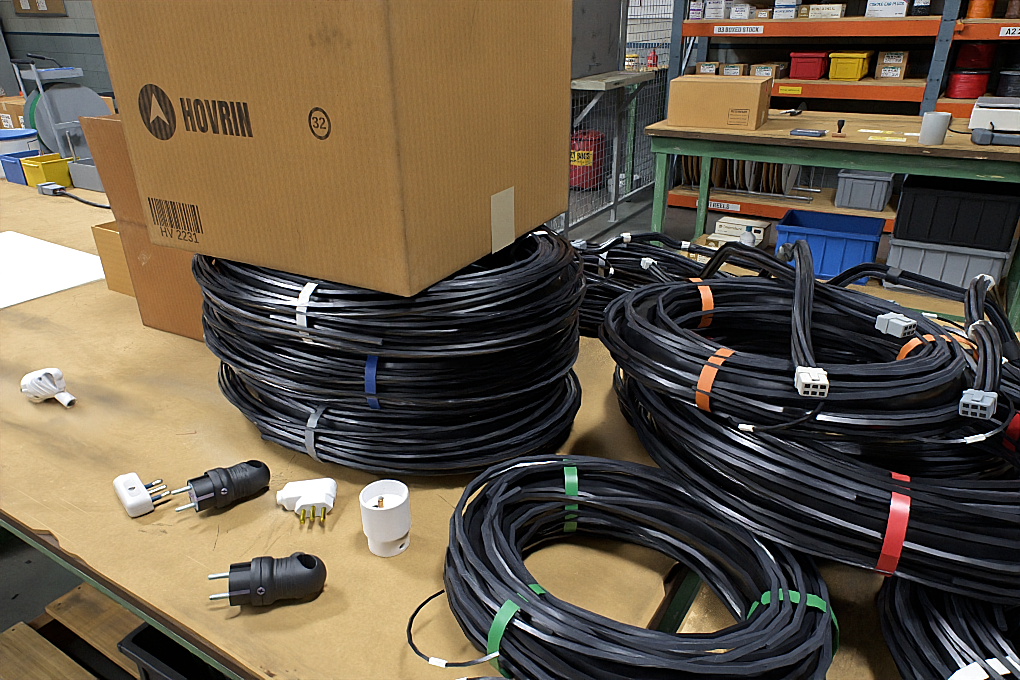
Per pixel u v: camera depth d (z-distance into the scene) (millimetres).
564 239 795
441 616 580
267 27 588
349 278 654
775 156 2792
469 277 689
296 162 630
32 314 1174
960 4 3863
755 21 4383
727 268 3228
